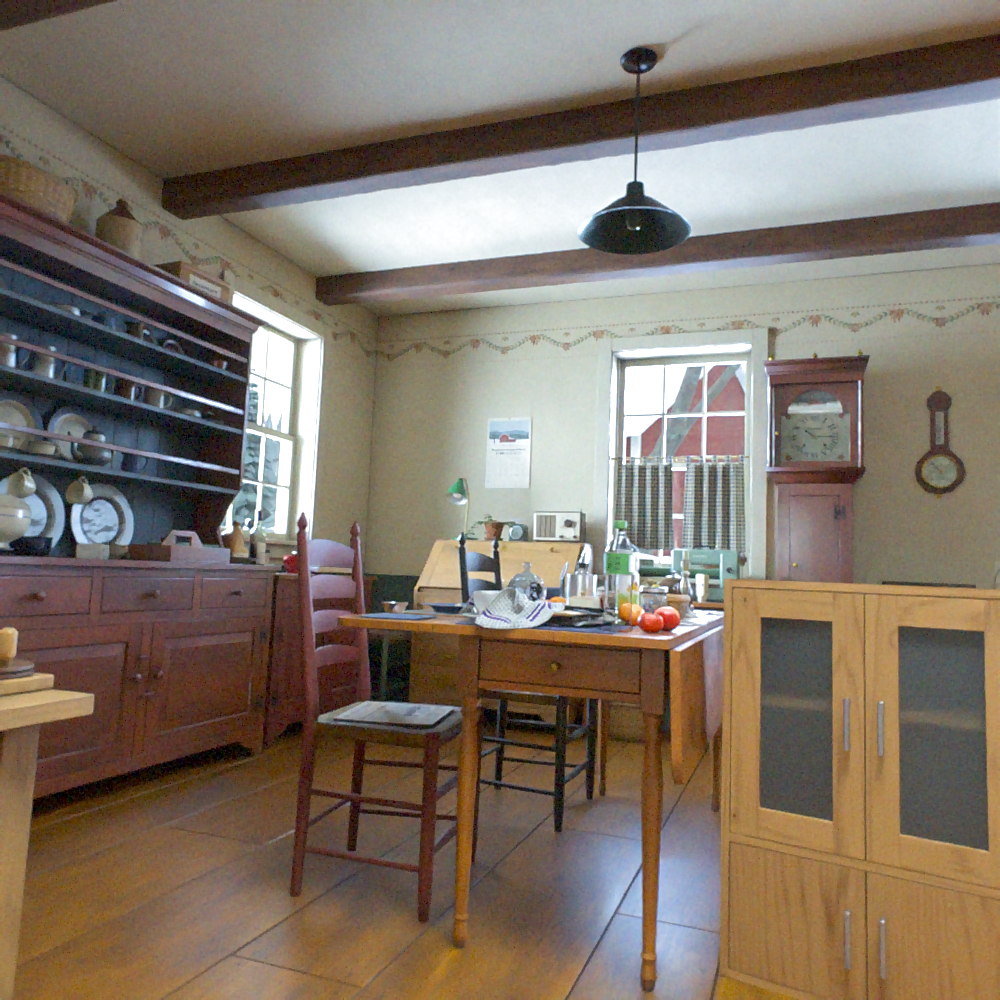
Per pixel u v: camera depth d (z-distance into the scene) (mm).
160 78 2943
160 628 3074
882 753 1642
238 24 2631
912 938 1606
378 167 3303
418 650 4657
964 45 2562
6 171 2741
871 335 4464
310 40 2694
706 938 1971
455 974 1745
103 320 3188
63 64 2886
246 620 3552
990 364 4244
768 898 1754
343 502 5192
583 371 5038
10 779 835
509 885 2248
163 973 1701
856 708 1701
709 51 2664
